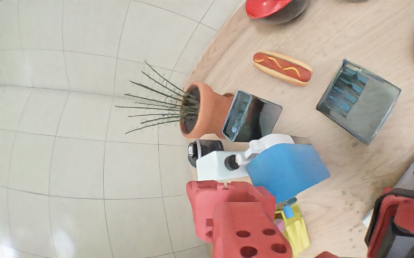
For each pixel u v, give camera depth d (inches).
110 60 14.09
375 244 2.39
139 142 19.63
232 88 16.00
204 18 13.56
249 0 10.56
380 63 5.57
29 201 5.84
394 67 4.93
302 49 9.72
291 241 7.14
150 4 10.27
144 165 18.71
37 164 8.42
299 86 9.93
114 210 13.58
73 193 10.95
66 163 11.63
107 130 17.12
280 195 5.62
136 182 17.00
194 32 14.89
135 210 15.25
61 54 9.46
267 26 12.53
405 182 4.01
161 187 18.83
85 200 11.69
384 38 5.08
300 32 9.79
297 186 5.43
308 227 8.26
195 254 16.67
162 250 14.60
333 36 7.76
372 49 5.83
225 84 17.11
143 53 15.24
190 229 18.27
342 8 6.86
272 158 6.23
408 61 4.16
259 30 13.37
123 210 14.30
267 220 2.29
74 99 14.82
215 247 2.61
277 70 10.32
